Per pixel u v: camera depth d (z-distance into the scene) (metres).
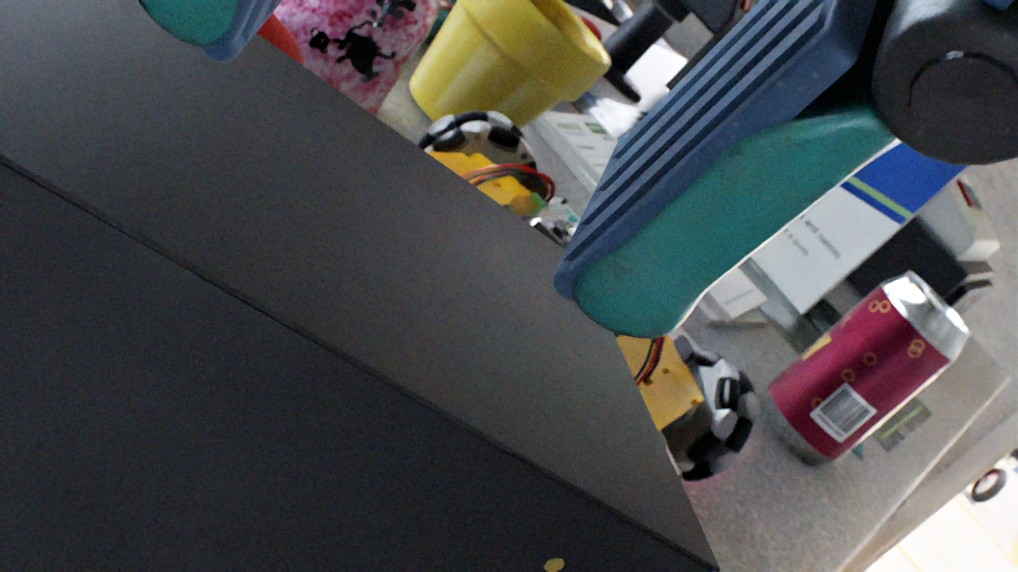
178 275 0.159
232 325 0.165
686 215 0.127
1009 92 0.106
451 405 0.182
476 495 0.189
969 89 0.107
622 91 1.422
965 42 0.105
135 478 0.175
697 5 1.373
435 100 0.841
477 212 0.251
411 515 0.189
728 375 0.662
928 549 4.944
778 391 0.892
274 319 0.166
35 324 0.159
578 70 0.821
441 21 0.961
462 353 0.198
